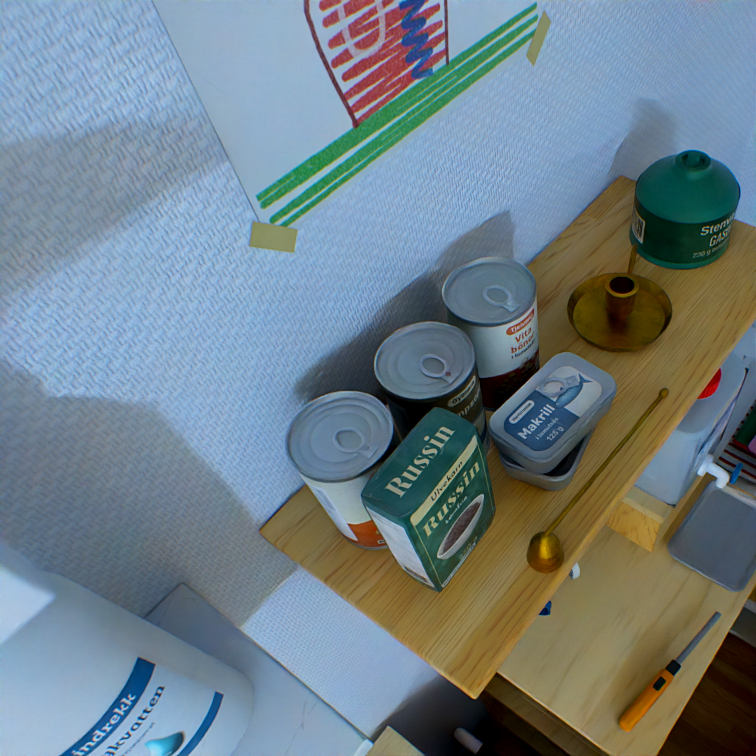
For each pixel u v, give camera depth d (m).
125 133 0.293
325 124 0.374
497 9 0.441
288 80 0.342
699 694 1.712
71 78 0.266
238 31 0.309
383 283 0.489
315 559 0.496
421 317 0.552
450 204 0.508
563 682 0.894
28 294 0.293
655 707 0.872
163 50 0.288
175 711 0.335
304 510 0.518
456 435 0.396
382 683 0.918
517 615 0.466
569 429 0.485
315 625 0.670
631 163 0.738
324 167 0.389
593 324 0.604
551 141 0.580
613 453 0.510
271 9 0.316
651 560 0.982
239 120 0.331
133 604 0.443
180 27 0.287
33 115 0.262
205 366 0.393
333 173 0.397
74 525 0.373
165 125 0.305
